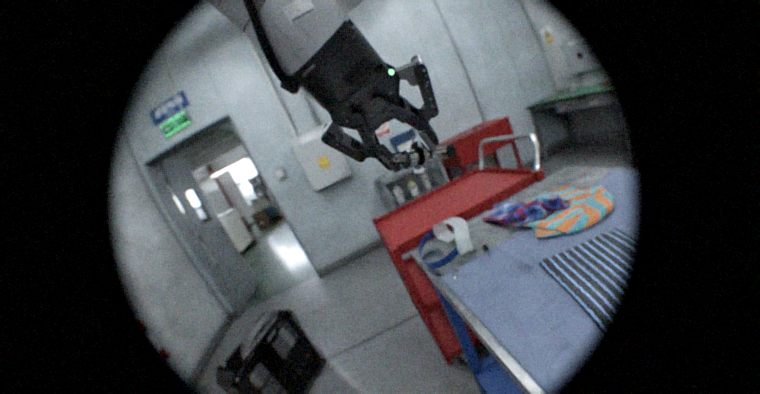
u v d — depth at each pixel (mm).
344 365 1444
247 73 2360
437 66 2683
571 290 359
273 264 4286
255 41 167
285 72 189
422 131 256
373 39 2515
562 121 3098
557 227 509
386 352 1410
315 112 2552
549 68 2909
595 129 2689
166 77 2199
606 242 402
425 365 1210
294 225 2721
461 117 2836
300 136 2428
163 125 2266
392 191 2849
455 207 1054
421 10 2537
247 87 2386
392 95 223
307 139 2445
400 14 2509
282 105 2431
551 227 523
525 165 3099
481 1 2623
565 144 3165
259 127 2479
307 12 150
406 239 972
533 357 303
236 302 2858
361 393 1200
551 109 3035
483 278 511
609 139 2541
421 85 214
